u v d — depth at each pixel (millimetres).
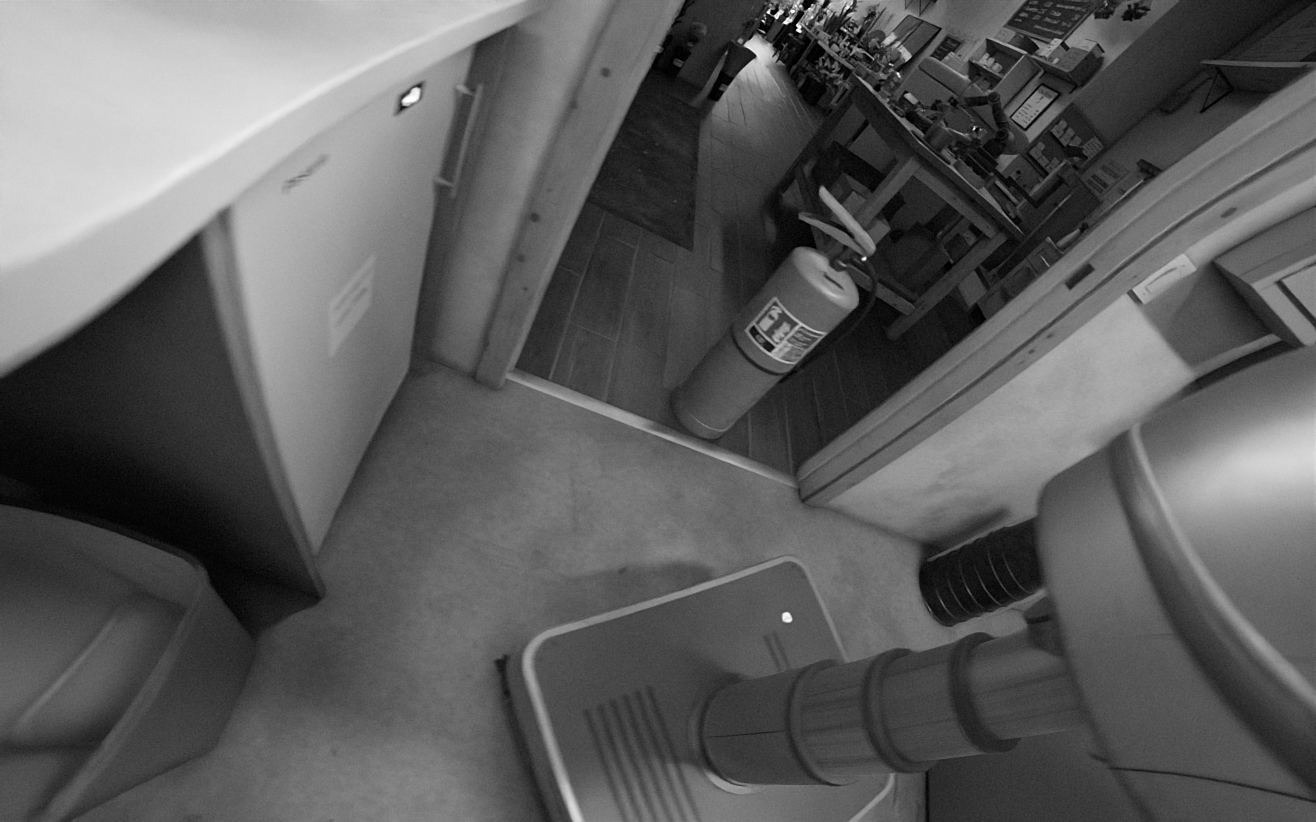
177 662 407
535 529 1098
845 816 729
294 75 219
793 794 720
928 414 1179
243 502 502
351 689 753
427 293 978
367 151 444
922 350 2729
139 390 342
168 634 638
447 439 1118
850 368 2170
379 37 283
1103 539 259
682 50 3471
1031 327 949
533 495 1143
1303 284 653
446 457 1093
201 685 485
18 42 151
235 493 485
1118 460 285
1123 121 3098
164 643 629
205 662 483
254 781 598
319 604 804
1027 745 950
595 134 737
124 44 175
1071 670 244
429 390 1165
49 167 129
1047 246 3089
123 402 362
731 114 3745
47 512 394
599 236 1850
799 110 5297
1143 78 2863
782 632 900
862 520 1617
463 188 790
